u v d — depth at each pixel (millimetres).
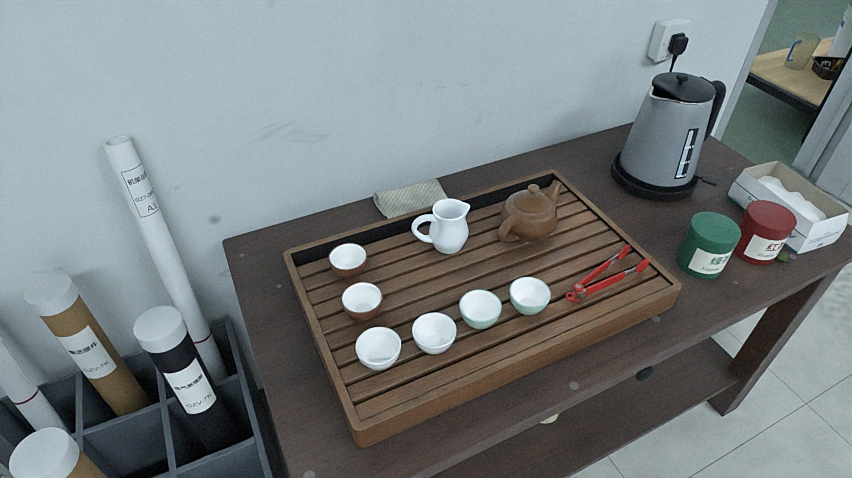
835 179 2130
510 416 741
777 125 2580
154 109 826
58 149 797
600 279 871
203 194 956
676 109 991
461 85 1067
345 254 878
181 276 952
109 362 924
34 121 758
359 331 785
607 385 794
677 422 1422
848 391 1495
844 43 2602
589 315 813
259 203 1022
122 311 1030
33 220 844
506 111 1164
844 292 1775
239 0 786
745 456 1353
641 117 1057
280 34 844
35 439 631
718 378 1340
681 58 1319
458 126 1129
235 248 979
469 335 791
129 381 984
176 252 935
